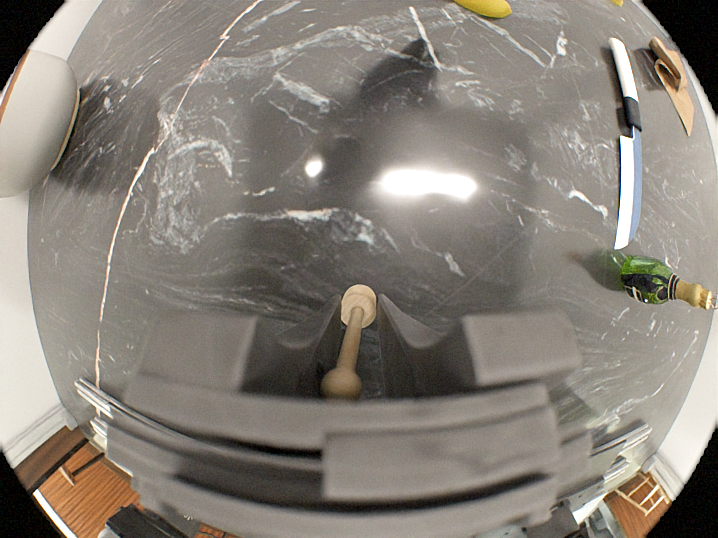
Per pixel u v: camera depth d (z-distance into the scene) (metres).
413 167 0.165
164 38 0.154
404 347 0.077
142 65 0.161
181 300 0.192
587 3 0.101
